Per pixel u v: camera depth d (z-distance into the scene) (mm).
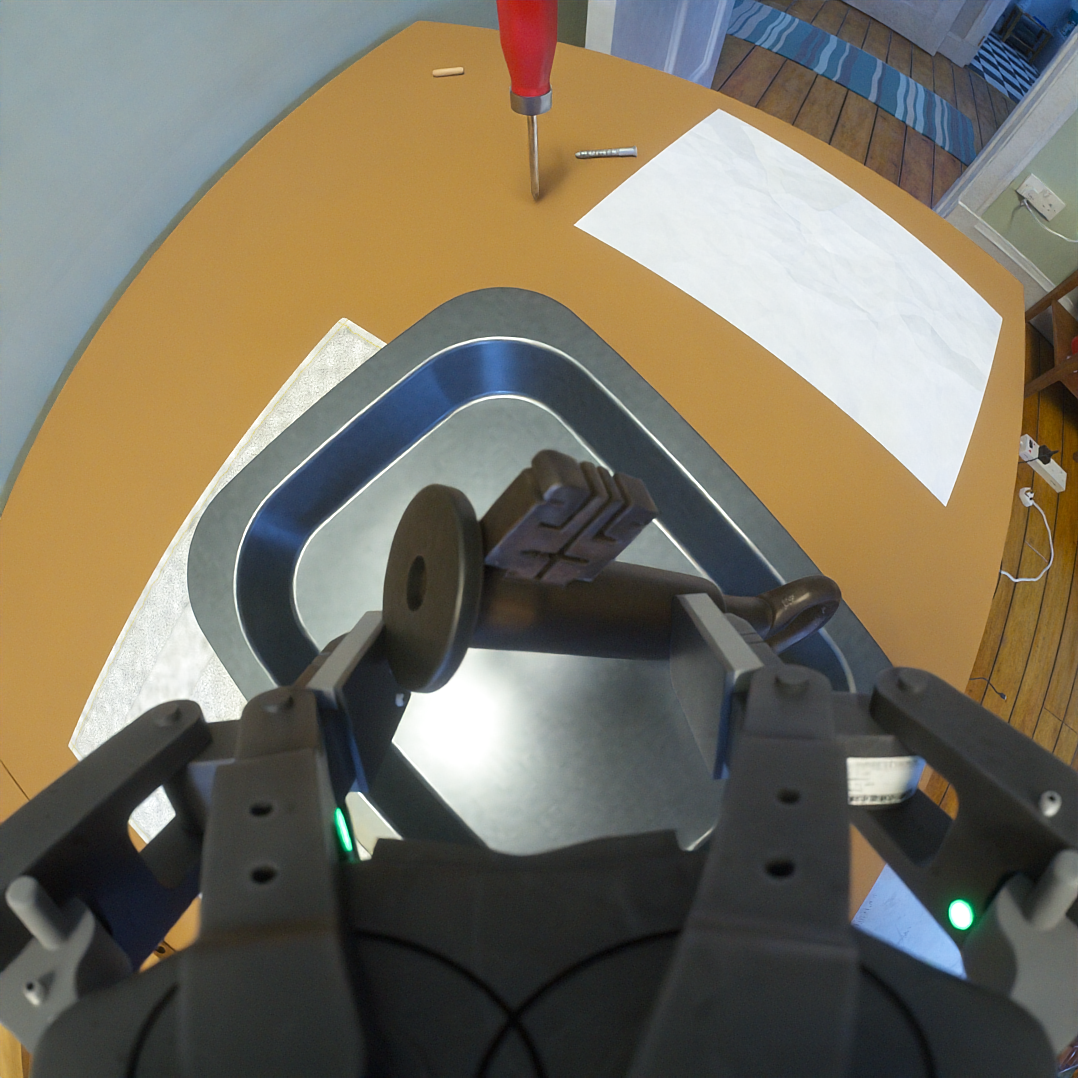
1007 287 342
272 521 263
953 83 1516
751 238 337
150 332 325
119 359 321
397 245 334
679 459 258
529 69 211
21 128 161
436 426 301
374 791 234
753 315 323
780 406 311
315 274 330
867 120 1349
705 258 332
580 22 715
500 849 258
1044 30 1438
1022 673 983
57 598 286
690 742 270
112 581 289
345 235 337
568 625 98
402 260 331
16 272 235
